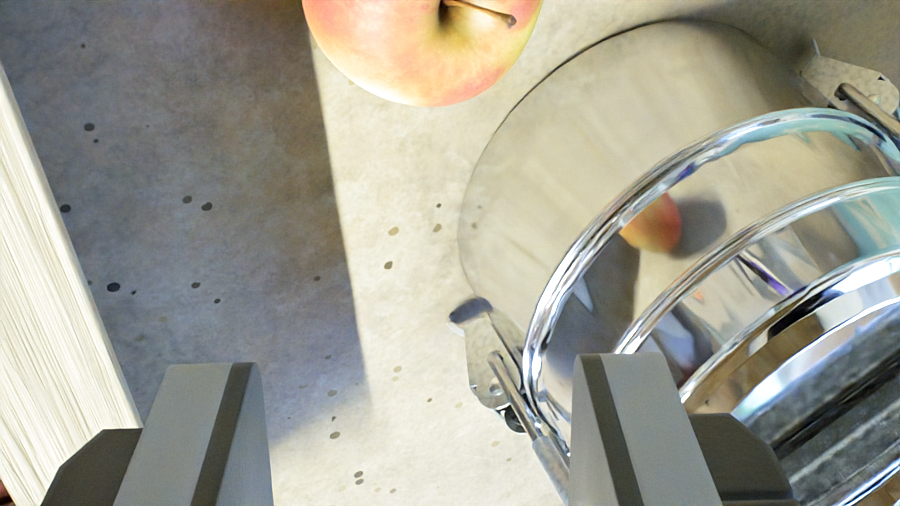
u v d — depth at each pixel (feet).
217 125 1.063
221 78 1.034
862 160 1.043
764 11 1.257
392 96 0.922
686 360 0.949
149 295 1.159
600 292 1.043
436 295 1.333
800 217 0.965
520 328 1.160
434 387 1.439
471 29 0.897
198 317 1.205
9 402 0.797
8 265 0.726
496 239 1.183
